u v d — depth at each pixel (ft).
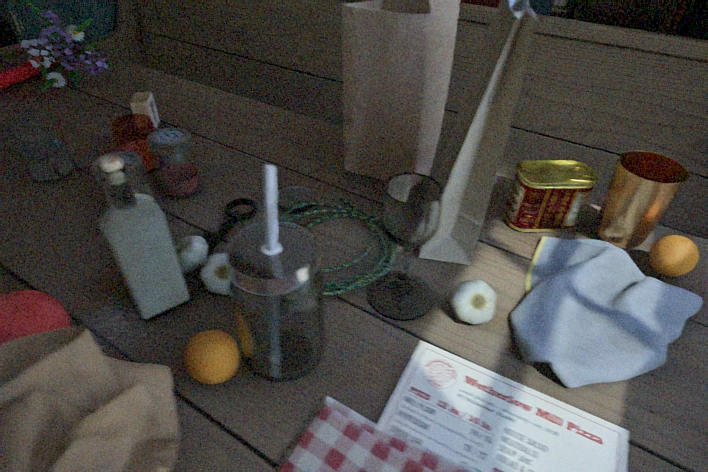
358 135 2.188
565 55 3.105
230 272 1.184
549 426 1.318
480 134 1.573
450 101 3.659
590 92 3.113
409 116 1.992
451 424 1.315
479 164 1.633
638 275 1.793
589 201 3.397
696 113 2.851
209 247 1.862
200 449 1.257
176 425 1.298
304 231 1.254
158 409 1.295
